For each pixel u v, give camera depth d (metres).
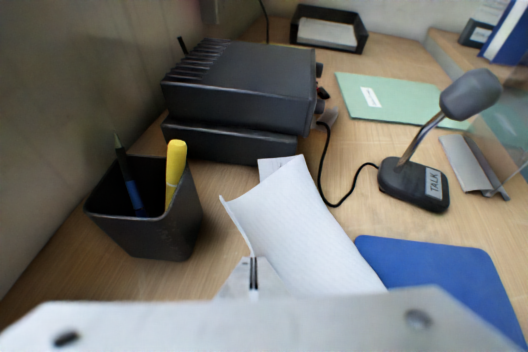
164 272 0.239
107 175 0.203
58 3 0.206
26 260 0.225
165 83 0.269
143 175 0.243
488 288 0.249
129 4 0.295
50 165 0.237
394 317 0.061
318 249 0.227
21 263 0.220
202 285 0.234
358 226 0.298
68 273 0.227
